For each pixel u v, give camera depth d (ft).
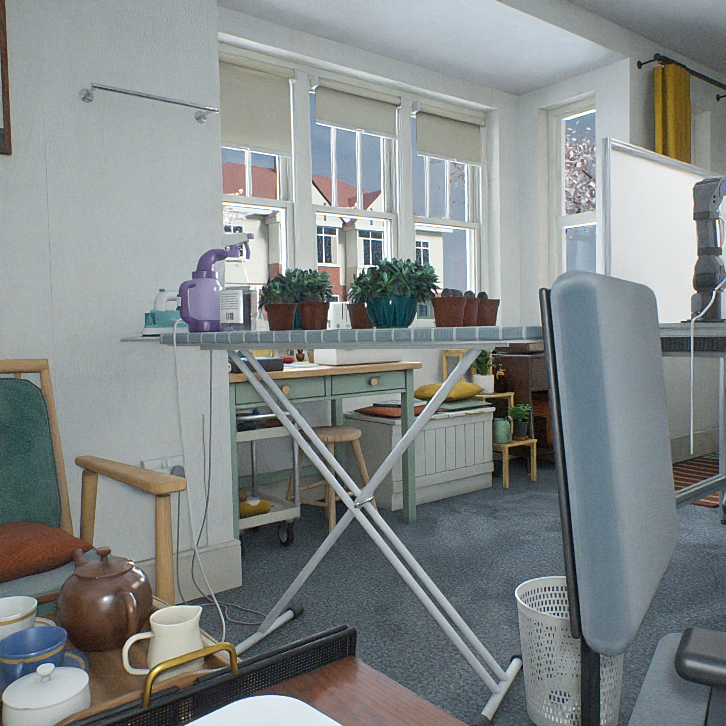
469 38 11.760
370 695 2.447
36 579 4.523
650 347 2.986
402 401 10.129
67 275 6.638
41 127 6.460
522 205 14.862
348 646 2.772
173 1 7.235
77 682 2.665
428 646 6.269
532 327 4.759
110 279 6.896
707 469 13.343
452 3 10.468
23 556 4.563
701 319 6.836
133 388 7.071
